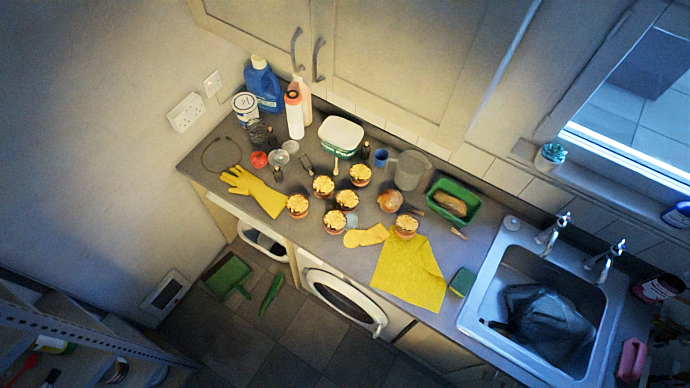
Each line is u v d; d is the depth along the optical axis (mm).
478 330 1332
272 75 1589
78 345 1264
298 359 2115
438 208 1492
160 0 1171
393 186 1601
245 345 2141
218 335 2162
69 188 1223
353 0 871
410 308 1363
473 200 1535
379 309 1667
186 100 1464
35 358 1234
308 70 1137
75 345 1254
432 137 1061
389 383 2071
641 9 895
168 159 1561
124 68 1180
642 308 1386
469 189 1604
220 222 2170
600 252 1476
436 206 1493
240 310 2232
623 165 1231
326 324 2208
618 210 1301
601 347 1316
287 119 1611
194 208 1908
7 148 1000
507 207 1568
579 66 1092
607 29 984
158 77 1311
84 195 1287
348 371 2093
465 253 1468
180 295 2189
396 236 1493
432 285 1405
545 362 1327
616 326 1349
